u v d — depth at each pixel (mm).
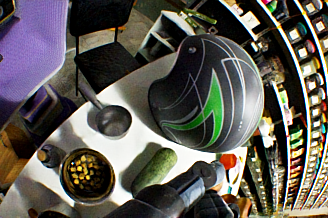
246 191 1566
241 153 560
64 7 108
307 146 521
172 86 195
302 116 586
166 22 830
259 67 444
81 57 571
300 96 499
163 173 239
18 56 100
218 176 60
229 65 132
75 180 183
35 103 342
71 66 1073
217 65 138
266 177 1266
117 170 243
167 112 229
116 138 215
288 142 725
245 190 1569
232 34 738
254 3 302
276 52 538
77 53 548
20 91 164
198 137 203
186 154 347
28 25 74
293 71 449
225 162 386
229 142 182
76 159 198
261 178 1180
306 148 558
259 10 329
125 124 262
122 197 230
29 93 210
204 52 147
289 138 736
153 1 1589
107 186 198
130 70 728
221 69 137
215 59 139
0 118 120
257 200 1812
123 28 1493
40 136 485
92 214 185
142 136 293
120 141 263
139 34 1788
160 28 889
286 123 667
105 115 246
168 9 1638
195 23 713
